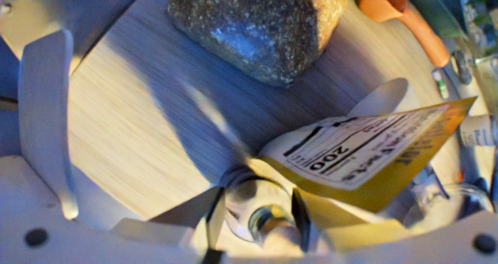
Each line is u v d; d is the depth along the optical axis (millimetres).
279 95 174
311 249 55
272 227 64
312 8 107
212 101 164
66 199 51
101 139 145
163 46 160
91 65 147
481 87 274
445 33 222
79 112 143
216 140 162
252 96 170
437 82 222
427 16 229
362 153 71
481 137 181
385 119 95
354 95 189
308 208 66
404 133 65
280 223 66
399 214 191
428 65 226
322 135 110
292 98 176
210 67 166
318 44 124
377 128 88
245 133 166
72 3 297
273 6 103
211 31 122
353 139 90
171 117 157
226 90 167
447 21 199
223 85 166
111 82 150
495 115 274
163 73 159
